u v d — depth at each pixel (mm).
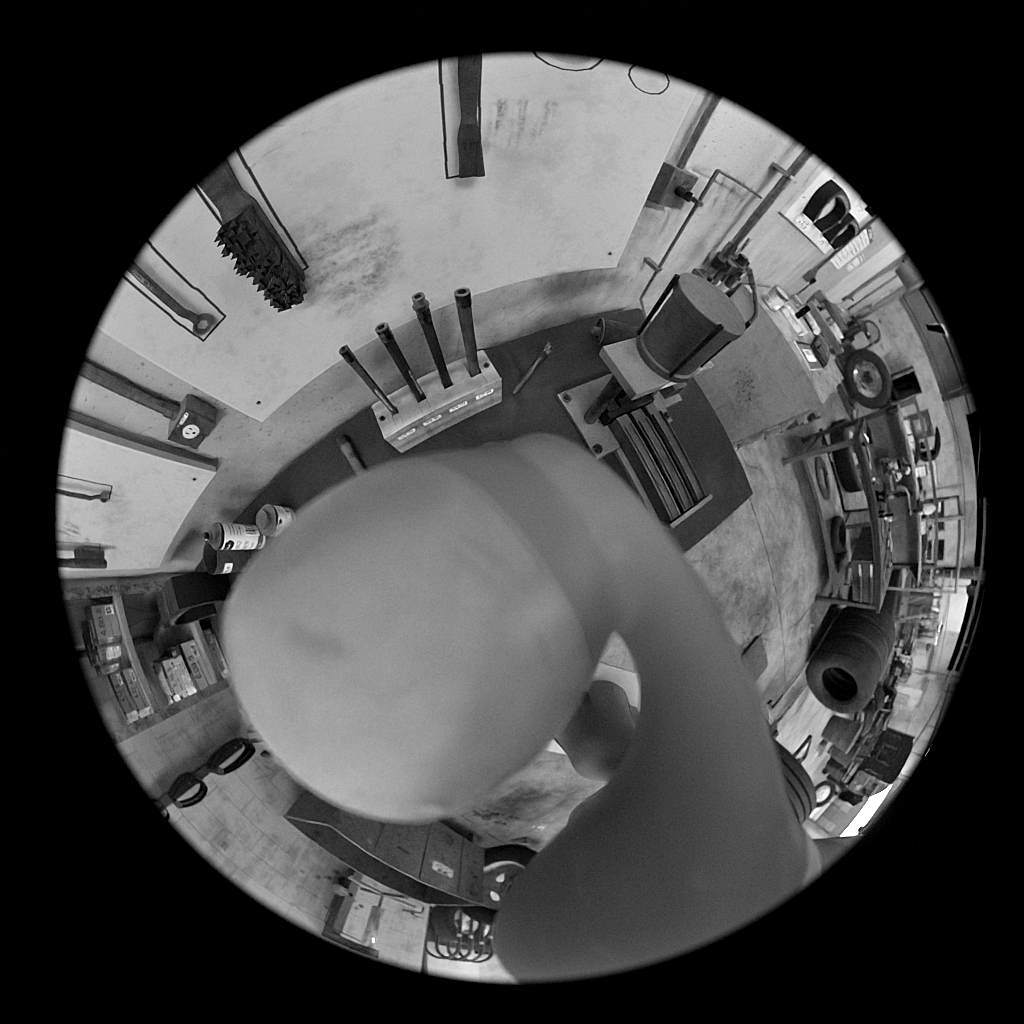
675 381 365
